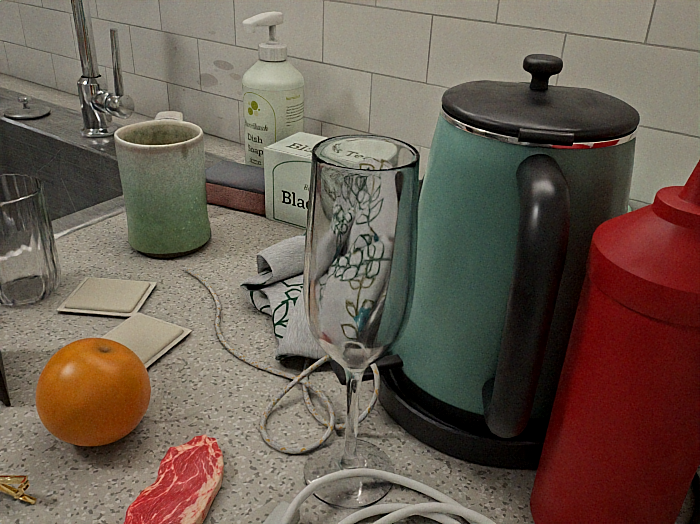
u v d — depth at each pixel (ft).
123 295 1.907
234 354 1.709
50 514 1.259
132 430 1.405
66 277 2.027
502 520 1.289
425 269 1.386
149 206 2.053
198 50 3.100
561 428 1.150
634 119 1.230
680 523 1.300
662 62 1.991
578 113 1.203
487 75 2.326
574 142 1.156
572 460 1.133
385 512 1.281
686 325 0.920
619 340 0.989
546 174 1.054
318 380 1.641
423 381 1.452
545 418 1.395
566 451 1.143
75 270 2.066
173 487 1.288
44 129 3.228
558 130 1.152
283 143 2.362
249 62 2.945
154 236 2.103
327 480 1.292
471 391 1.380
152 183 2.011
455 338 1.359
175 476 1.311
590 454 1.097
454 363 1.378
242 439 1.453
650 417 1.010
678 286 0.903
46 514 1.259
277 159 2.307
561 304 1.284
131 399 1.351
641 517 1.112
